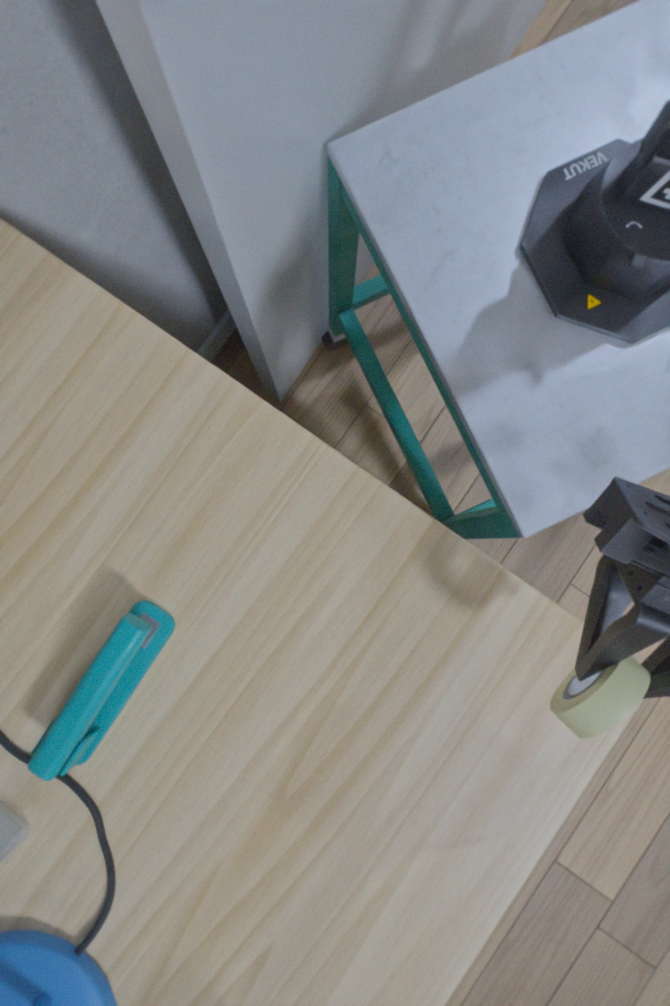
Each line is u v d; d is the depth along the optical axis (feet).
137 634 1.250
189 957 1.376
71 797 1.399
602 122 2.015
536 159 2.006
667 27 2.038
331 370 3.937
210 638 1.424
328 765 1.405
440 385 2.056
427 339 1.964
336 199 2.216
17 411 1.459
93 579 1.433
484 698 1.416
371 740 1.409
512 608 1.430
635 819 3.752
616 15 2.040
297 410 3.919
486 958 3.695
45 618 1.426
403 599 1.431
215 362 3.939
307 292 2.956
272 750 1.407
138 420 1.458
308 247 2.564
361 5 1.722
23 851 1.391
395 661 1.421
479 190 1.998
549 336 1.966
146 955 1.376
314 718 1.412
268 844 1.393
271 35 1.407
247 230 1.914
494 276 1.979
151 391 1.463
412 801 1.400
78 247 2.162
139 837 1.393
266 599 1.430
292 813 1.398
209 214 1.683
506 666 1.421
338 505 1.446
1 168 1.677
